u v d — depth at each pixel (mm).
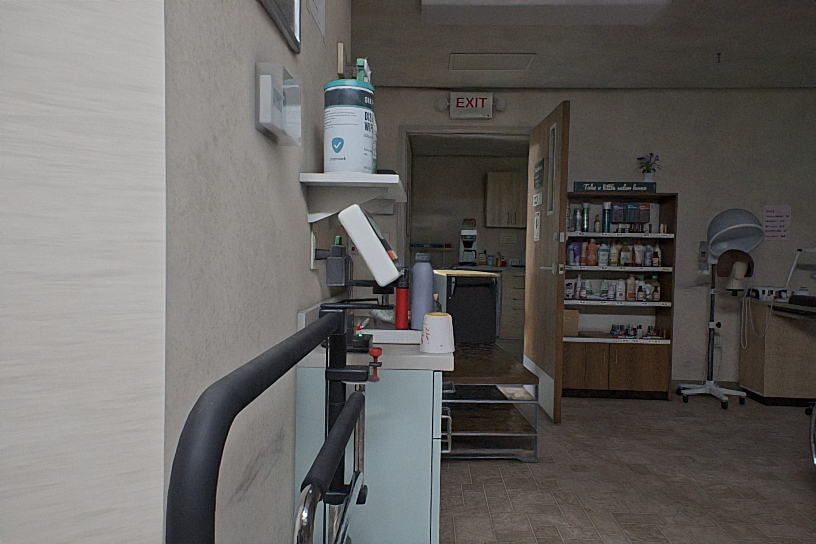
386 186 1410
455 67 4263
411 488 1349
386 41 3788
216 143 818
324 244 1676
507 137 6424
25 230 594
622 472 3033
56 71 604
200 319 772
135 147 645
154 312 663
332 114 1344
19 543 604
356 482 1125
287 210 1231
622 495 2745
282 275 1199
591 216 4800
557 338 3815
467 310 5197
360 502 1171
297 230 1328
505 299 7598
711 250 4300
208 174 790
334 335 1151
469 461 3134
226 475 889
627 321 4824
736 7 3229
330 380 1168
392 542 1355
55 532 621
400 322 1774
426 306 1759
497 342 7321
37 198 599
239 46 910
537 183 4422
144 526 668
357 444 1181
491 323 5224
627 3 3004
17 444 599
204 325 786
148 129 652
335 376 1163
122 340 646
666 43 3764
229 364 889
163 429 674
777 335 4453
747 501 2726
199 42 755
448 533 2335
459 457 3111
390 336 1600
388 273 1003
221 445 469
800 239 4776
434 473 1347
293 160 1277
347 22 2054
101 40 624
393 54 4032
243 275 946
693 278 4811
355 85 1334
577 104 4784
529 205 4717
